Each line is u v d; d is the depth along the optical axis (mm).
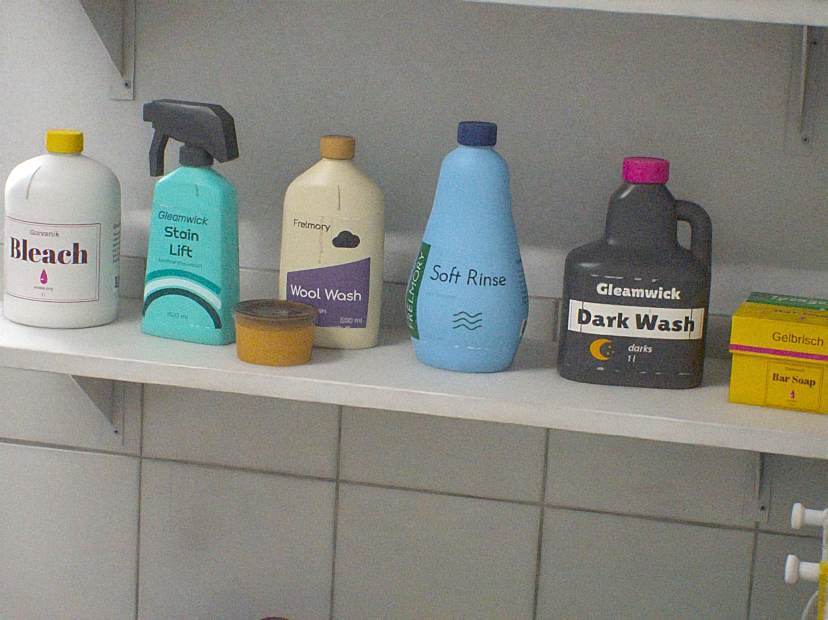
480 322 1709
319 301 1777
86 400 1979
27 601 2038
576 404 1646
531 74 1826
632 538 1887
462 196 1707
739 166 1802
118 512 1996
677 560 1882
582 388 1698
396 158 1869
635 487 1877
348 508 1943
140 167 1925
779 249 1810
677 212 1707
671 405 1660
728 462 1853
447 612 1943
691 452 1859
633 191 1697
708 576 1879
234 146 1760
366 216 1764
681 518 1873
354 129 1872
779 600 1869
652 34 1795
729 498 1860
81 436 1988
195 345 1771
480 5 1823
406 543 1937
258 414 1943
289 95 1879
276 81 1879
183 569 1994
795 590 1864
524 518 1906
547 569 1912
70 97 1926
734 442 1612
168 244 1775
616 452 1874
